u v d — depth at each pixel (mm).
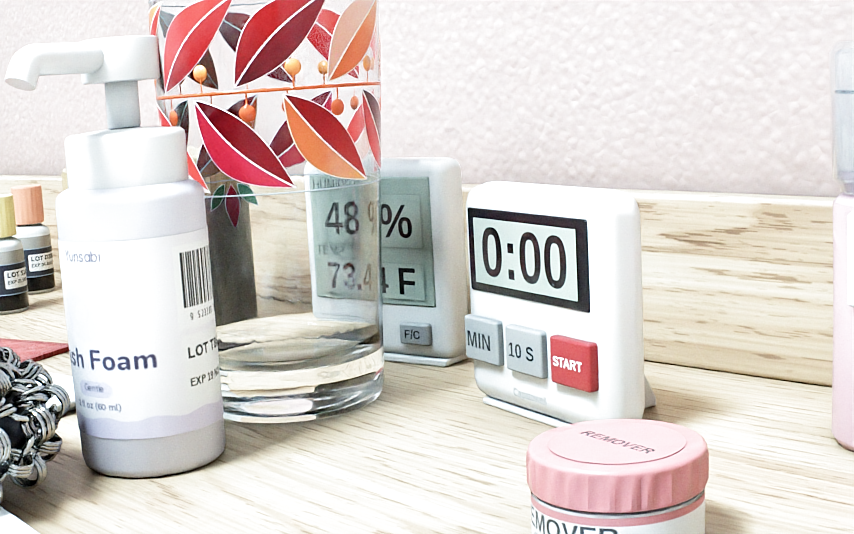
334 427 365
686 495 244
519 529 272
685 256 405
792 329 379
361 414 378
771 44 386
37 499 308
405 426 362
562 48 449
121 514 294
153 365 317
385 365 443
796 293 376
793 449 315
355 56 360
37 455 305
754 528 262
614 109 437
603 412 331
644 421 273
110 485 318
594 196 326
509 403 374
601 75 438
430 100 503
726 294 395
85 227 312
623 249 325
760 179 397
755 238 384
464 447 338
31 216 651
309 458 335
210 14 345
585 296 328
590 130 446
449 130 498
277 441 353
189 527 284
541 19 454
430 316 434
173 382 320
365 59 365
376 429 360
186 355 322
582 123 448
